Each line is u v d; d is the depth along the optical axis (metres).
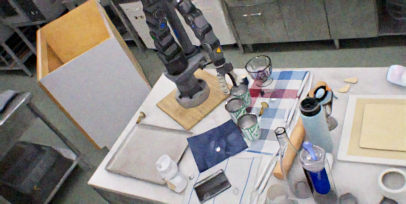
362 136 1.227
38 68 2.672
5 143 2.429
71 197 2.875
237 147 1.422
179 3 1.224
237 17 3.022
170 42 1.520
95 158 3.102
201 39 1.244
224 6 3.014
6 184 2.800
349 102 1.359
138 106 2.928
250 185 1.282
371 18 2.534
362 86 1.405
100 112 2.830
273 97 1.548
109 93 2.774
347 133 1.267
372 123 1.248
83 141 3.344
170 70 1.586
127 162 1.615
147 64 3.886
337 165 1.209
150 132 1.700
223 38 3.344
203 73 1.849
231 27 3.151
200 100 1.672
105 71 2.670
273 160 1.321
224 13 3.144
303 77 1.564
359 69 1.474
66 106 2.700
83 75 2.625
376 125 1.236
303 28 2.834
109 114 2.868
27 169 3.015
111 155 1.693
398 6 2.756
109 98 2.796
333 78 1.494
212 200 1.300
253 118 1.409
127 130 1.781
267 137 1.406
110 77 2.709
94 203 2.731
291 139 1.300
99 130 2.910
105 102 2.801
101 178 1.609
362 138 1.222
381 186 1.073
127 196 1.520
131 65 2.721
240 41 3.249
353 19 2.599
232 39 3.315
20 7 3.976
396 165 1.120
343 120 1.327
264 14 2.887
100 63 2.625
